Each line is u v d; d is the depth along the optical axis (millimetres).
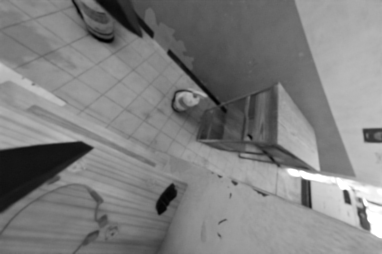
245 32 885
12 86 469
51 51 846
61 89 843
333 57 796
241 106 1584
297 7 688
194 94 1017
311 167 1057
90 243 258
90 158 275
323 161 1825
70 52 901
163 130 1232
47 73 818
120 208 294
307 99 1106
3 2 764
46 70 818
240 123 1325
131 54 1156
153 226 332
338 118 1136
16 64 752
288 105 877
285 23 759
